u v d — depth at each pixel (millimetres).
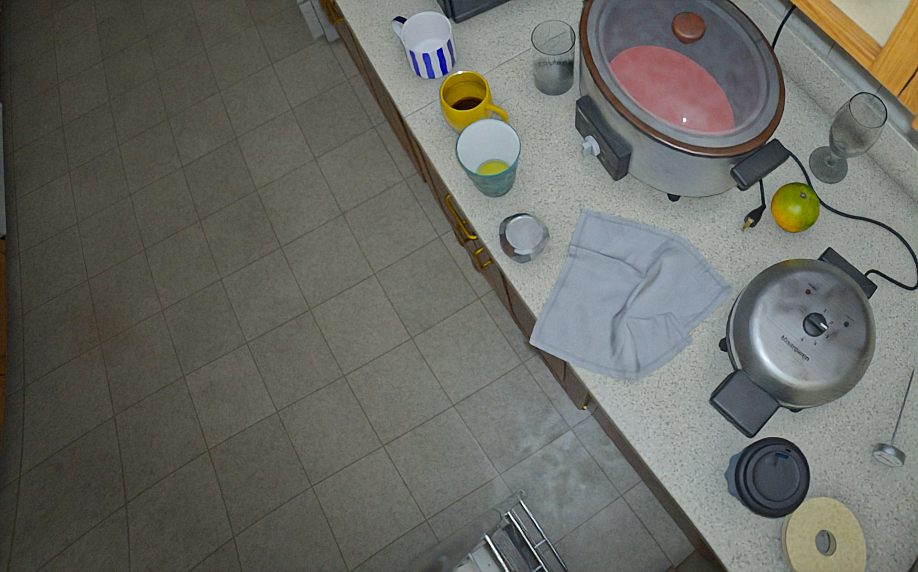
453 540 441
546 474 1399
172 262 1723
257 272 1732
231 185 1917
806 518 639
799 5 624
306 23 2189
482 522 600
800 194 923
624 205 982
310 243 1808
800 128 1070
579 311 866
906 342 814
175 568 1217
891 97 946
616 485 1379
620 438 1207
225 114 2094
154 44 2285
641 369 811
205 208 1856
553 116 1087
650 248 933
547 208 978
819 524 634
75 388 1448
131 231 1775
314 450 1405
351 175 1967
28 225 1751
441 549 393
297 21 2375
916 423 734
